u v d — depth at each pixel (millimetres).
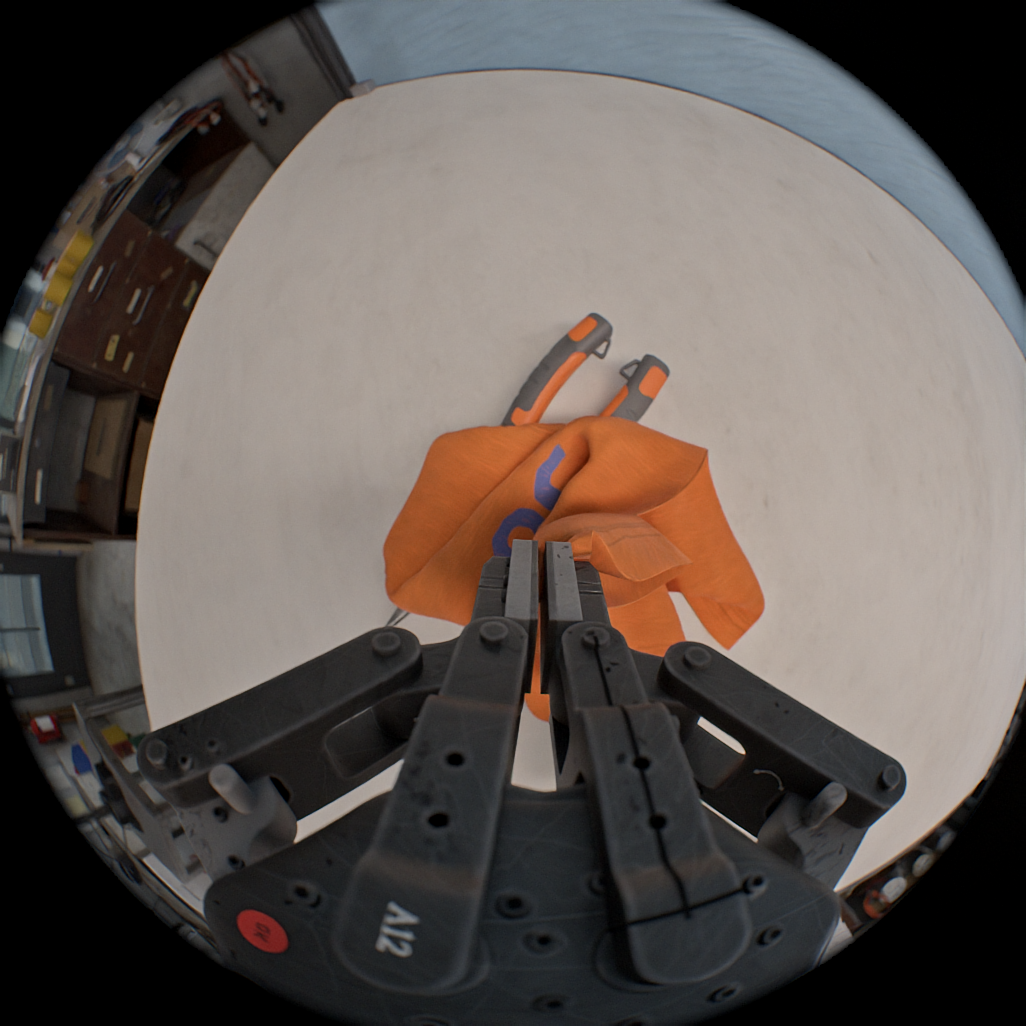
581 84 282
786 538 237
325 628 260
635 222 260
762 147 257
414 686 64
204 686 268
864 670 221
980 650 192
